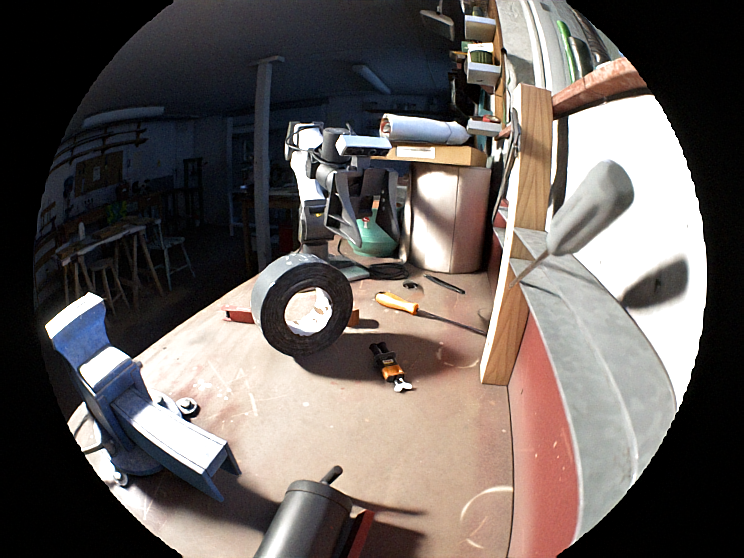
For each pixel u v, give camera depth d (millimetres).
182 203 5189
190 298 2591
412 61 2406
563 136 306
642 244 145
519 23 582
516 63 647
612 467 77
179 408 329
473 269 851
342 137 465
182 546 130
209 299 2598
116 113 2192
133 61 1159
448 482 267
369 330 560
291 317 592
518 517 196
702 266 59
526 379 328
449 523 216
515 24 588
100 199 3236
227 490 236
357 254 972
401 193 1066
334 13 1456
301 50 2124
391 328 568
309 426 343
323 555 152
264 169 2560
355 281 771
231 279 3051
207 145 5046
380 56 2334
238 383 403
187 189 4697
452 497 247
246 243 2989
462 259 822
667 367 93
